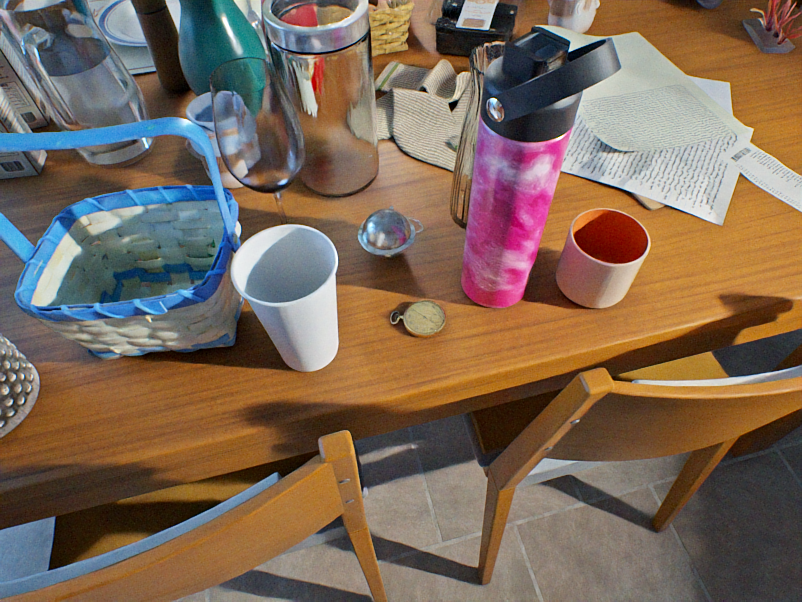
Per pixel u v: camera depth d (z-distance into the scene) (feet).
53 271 1.702
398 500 3.988
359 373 1.803
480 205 1.603
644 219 2.201
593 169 2.362
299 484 1.235
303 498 1.365
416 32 3.081
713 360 2.922
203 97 2.188
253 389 1.773
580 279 1.834
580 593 3.619
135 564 1.174
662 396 1.359
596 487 4.027
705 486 4.021
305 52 1.754
